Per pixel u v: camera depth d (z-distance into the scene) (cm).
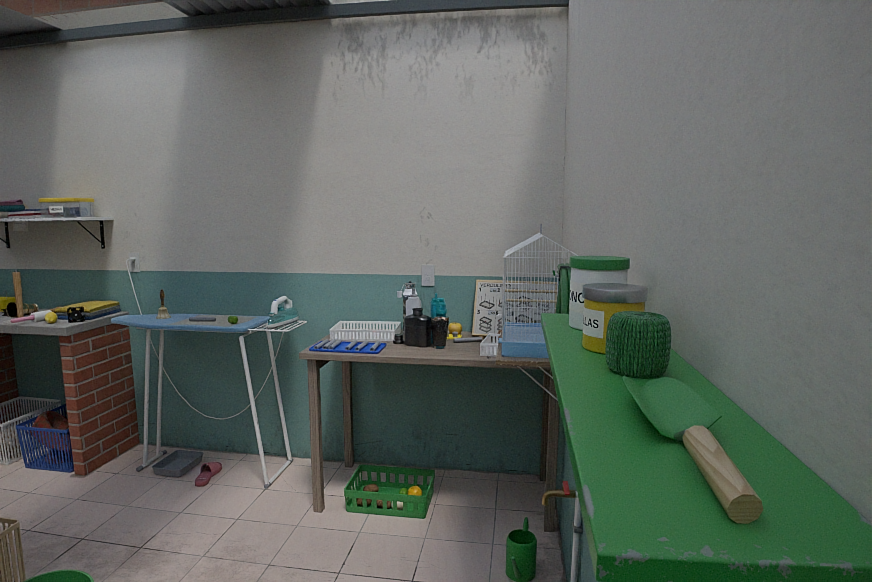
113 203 316.8
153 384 329.8
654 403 53.1
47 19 307.1
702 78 67.2
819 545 30.2
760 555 29.6
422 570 217.3
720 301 60.5
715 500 35.8
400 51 279.6
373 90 284.5
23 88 315.7
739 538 31.3
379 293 299.6
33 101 315.8
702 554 29.9
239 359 318.3
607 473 40.0
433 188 287.1
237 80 294.8
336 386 311.3
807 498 35.6
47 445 293.4
